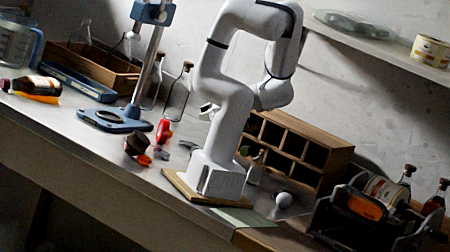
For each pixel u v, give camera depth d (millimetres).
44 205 3942
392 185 2922
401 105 3252
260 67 3496
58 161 3056
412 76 3231
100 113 3260
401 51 3112
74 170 3028
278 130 3382
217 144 2873
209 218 2770
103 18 3814
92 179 2996
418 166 3231
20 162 3129
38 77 3285
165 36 3682
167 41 3678
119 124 3217
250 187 3093
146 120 3346
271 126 3337
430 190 3214
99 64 3767
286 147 3296
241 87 2853
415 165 3235
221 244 2788
